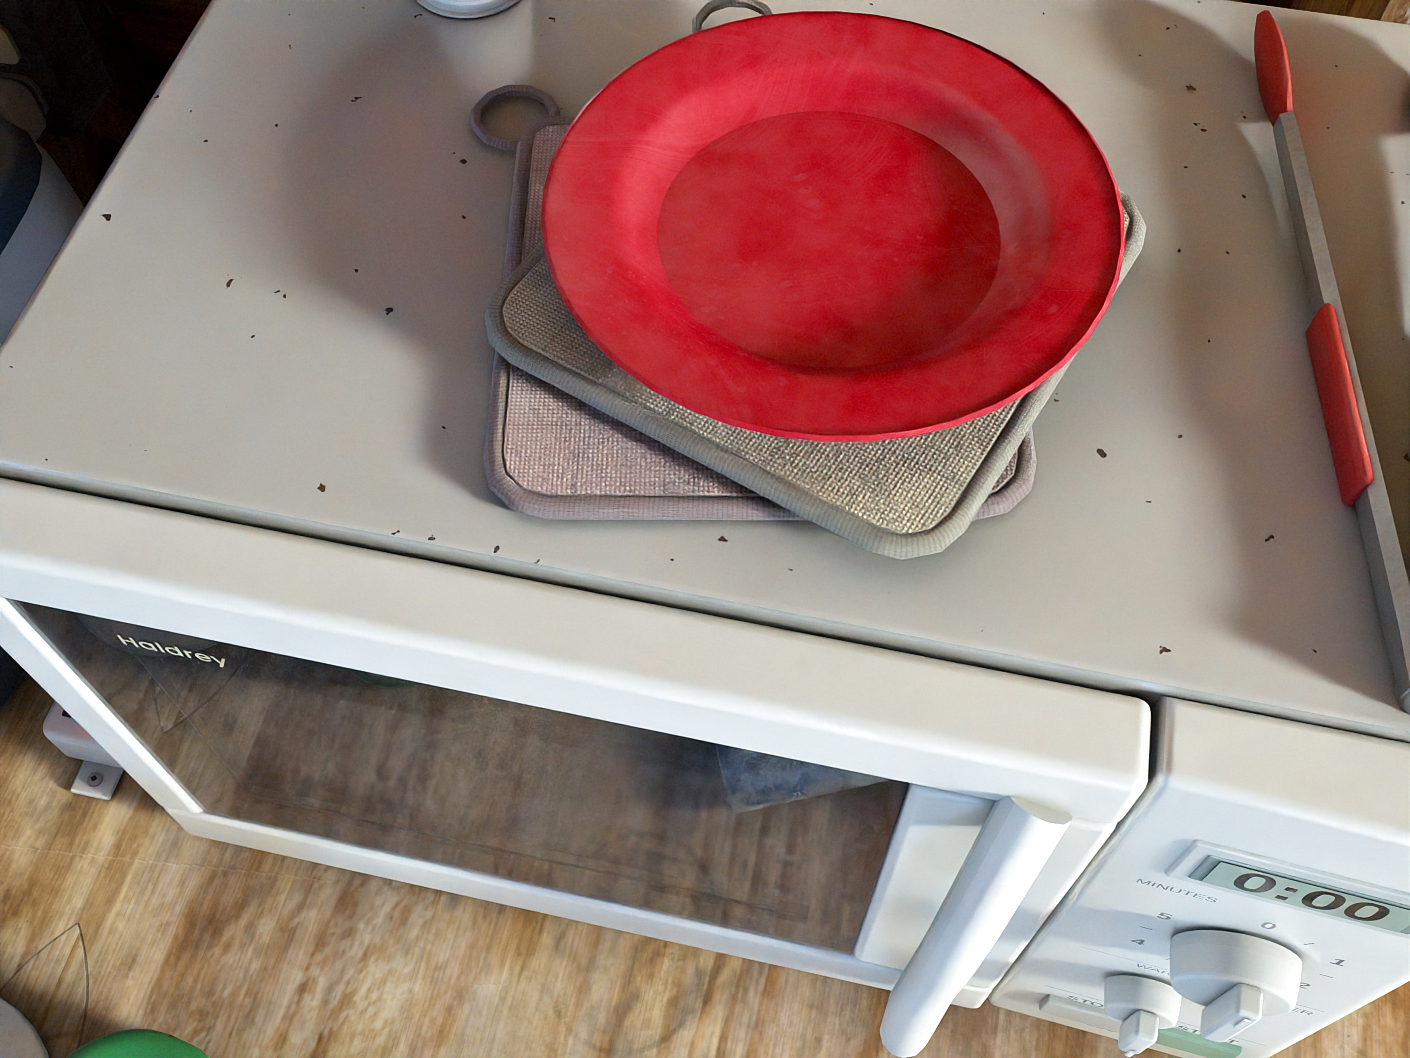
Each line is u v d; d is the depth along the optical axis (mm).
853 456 422
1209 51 539
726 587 418
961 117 480
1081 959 542
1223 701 402
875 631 414
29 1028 640
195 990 657
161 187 506
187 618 435
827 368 431
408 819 614
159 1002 654
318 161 512
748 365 421
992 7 553
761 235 463
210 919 674
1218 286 477
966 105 479
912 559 423
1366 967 466
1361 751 392
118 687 519
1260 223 492
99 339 470
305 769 626
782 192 473
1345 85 528
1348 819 383
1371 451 423
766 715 402
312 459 443
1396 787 387
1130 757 392
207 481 439
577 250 443
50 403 456
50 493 441
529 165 500
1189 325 469
